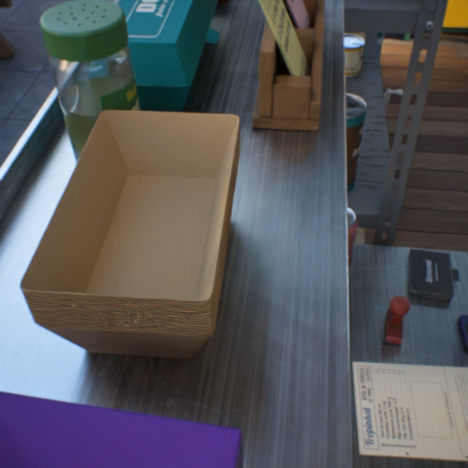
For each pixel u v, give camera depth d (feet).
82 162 1.246
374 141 4.289
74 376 1.132
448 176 8.682
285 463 0.999
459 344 3.055
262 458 1.006
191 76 1.723
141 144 1.400
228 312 1.238
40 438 0.813
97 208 1.266
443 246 7.630
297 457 1.006
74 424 0.827
